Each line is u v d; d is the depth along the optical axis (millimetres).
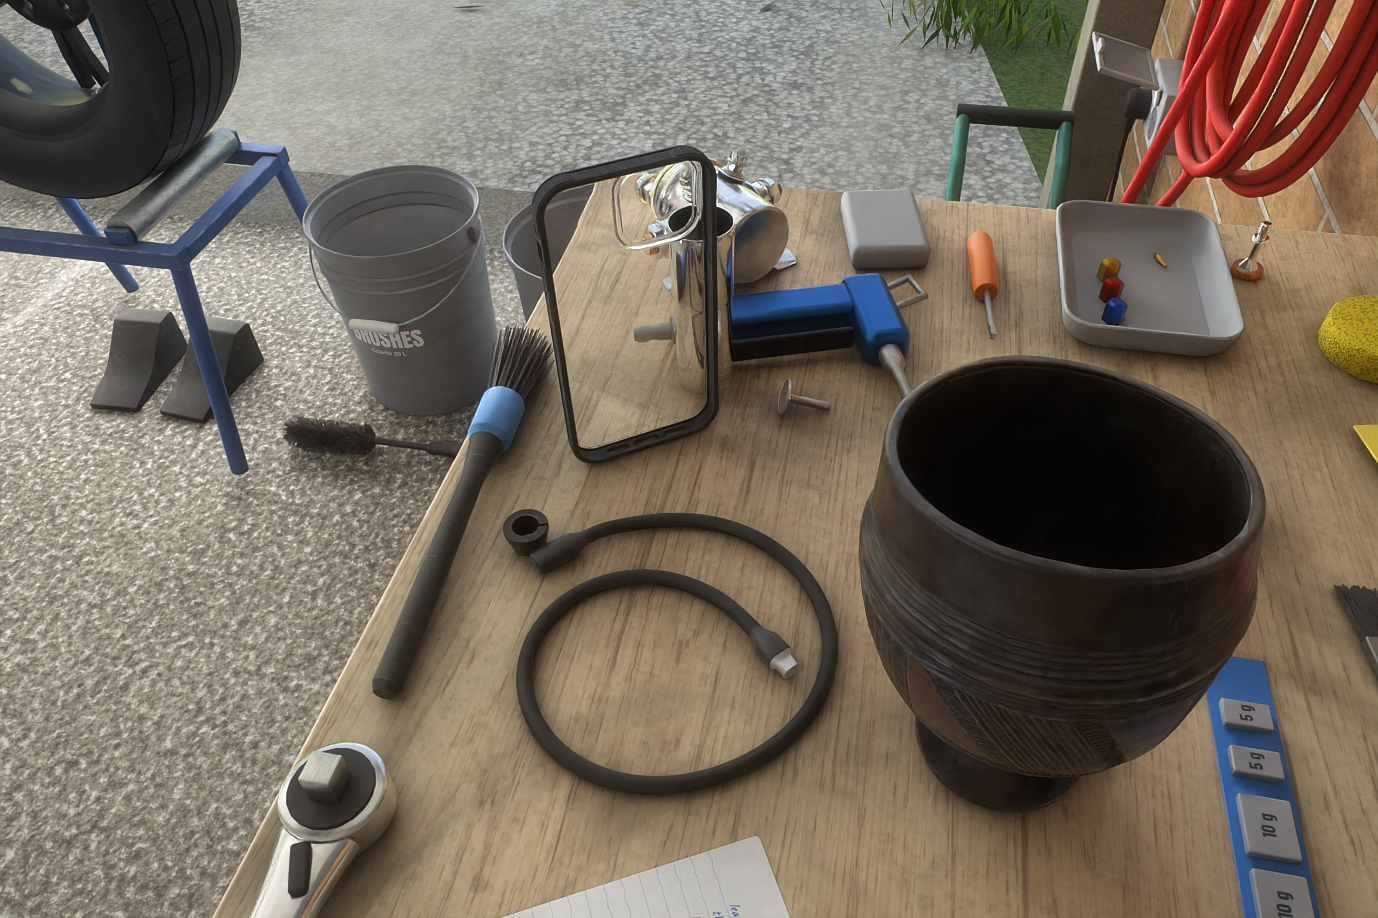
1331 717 417
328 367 2013
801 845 385
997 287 616
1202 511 341
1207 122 962
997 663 291
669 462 532
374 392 1915
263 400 1947
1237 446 311
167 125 1520
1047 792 384
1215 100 940
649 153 431
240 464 1771
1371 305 583
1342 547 480
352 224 1851
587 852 385
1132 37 1437
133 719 1457
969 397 357
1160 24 1644
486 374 1918
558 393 574
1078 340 595
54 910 1266
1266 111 836
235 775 1390
